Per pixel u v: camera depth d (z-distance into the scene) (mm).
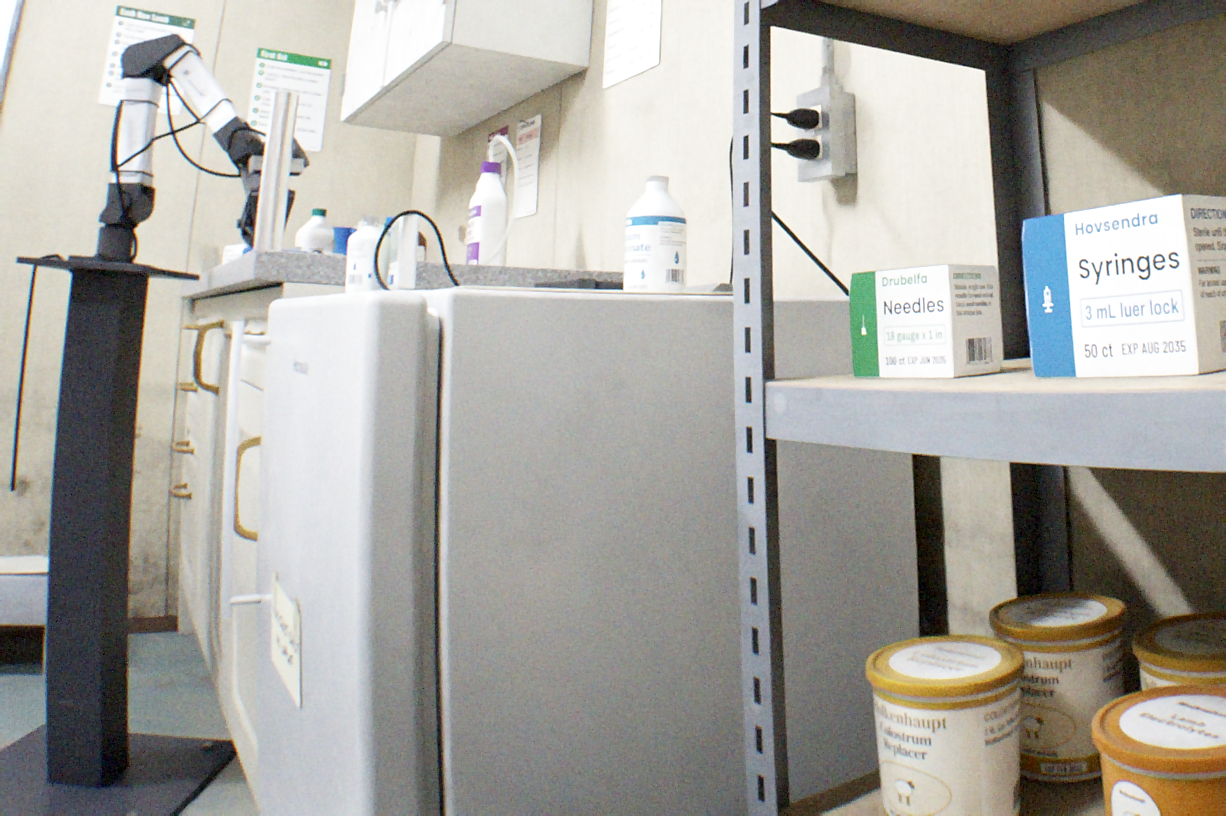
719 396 847
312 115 2572
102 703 1182
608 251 1672
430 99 2081
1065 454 490
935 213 1089
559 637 682
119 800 1104
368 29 2210
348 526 634
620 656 709
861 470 926
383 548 620
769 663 626
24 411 1868
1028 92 1013
